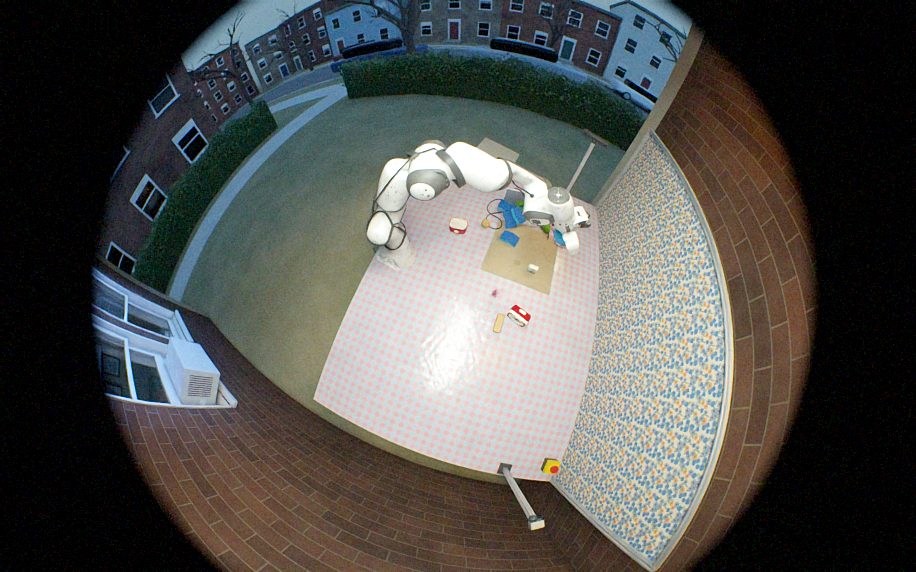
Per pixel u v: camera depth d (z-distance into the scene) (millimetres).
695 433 219
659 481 239
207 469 218
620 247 913
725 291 249
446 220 1201
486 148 1643
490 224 1196
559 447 784
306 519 368
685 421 274
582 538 399
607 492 392
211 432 409
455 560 403
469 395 884
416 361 933
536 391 887
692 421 250
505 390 892
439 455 784
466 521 716
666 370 431
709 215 388
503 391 890
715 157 276
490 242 1152
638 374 560
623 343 715
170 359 452
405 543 459
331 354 929
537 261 1116
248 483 341
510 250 1135
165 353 484
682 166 509
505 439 811
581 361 931
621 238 914
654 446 337
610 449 514
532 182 631
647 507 210
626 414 532
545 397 876
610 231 1048
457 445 803
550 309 1024
